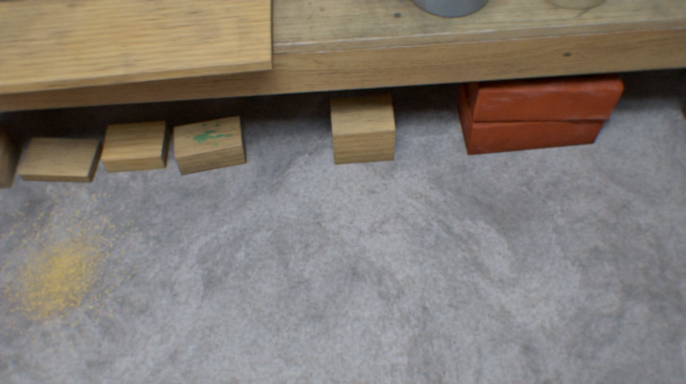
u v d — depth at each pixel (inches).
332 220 37.36
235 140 38.78
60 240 37.53
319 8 33.11
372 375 32.15
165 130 40.41
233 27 31.67
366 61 32.88
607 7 32.07
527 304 33.86
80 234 37.66
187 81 33.51
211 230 37.39
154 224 37.82
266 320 34.08
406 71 33.55
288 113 42.16
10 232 38.01
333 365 32.53
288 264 35.89
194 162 38.96
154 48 31.10
